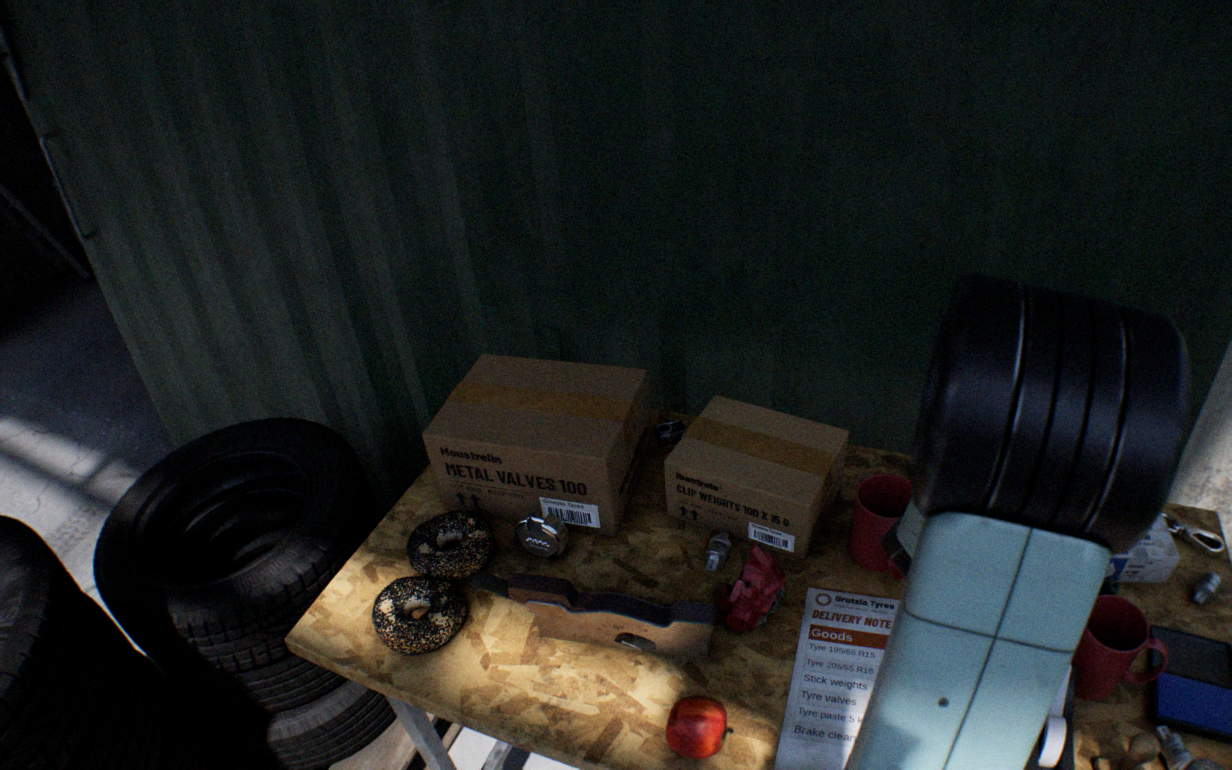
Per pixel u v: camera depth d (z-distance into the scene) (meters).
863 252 1.065
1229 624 0.771
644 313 1.288
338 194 1.383
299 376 1.766
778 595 0.873
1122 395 0.228
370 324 1.567
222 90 1.315
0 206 3.494
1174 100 0.758
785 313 1.179
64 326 3.526
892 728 0.295
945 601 0.274
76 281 4.046
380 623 0.872
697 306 1.224
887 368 1.170
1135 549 0.830
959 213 0.965
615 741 0.765
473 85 1.130
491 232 1.291
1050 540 0.253
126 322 1.981
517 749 1.557
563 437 0.962
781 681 0.808
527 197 1.233
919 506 0.283
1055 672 0.263
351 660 0.866
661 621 0.828
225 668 1.162
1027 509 0.252
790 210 1.071
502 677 0.840
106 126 1.526
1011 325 0.247
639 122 1.080
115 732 0.901
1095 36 0.761
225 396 1.972
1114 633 0.748
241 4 1.184
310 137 1.314
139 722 0.959
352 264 1.479
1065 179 0.884
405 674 0.848
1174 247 0.867
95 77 1.432
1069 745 0.649
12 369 3.196
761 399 1.302
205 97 1.345
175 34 1.283
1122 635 0.736
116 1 1.280
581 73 1.054
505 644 0.878
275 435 1.478
